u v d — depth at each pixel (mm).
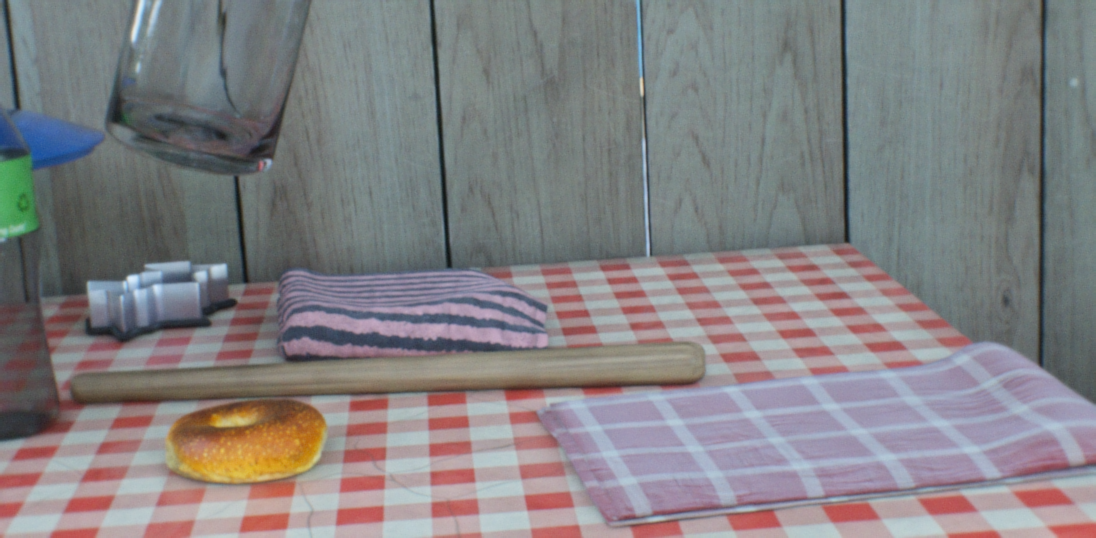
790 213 1513
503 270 1475
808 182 1508
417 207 1486
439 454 1005
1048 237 1533
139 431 1079
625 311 1313
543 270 1466
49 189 1460
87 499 961
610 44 1471
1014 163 1518
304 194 1476
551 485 943
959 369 1078
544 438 1023
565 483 945
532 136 1482
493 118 1476
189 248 1479
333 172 1474
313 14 1446
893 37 1487
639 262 1477
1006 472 912
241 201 1474
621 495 902
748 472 928
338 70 1457
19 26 1432
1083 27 1497
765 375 1127
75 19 1434
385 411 1093
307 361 1137
